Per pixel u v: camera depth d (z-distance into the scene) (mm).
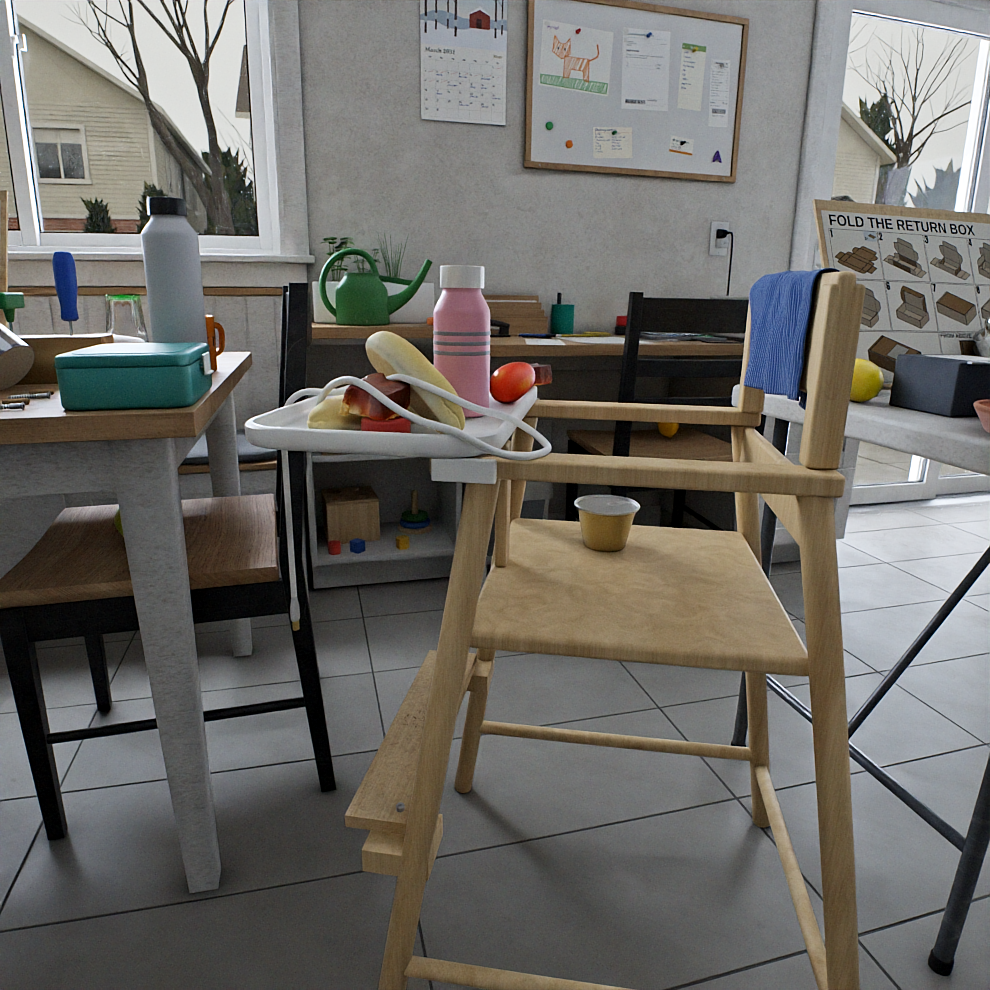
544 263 2310
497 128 2153
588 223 2311
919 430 838
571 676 1661
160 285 998
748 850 1132
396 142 2090
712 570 850
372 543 2193
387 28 1997
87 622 1049
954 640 1850
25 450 808
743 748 1143
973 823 852
